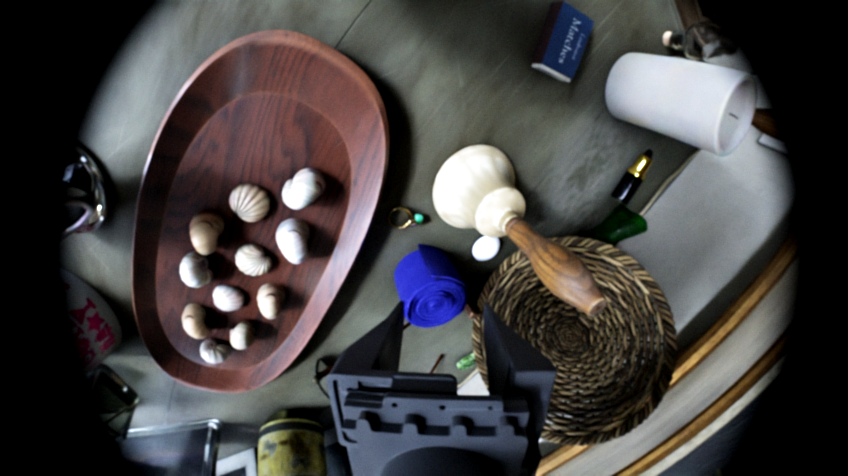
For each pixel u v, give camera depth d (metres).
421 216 0.251
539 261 0.164
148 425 0.321
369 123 0.186
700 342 0.264
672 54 0.231
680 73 0.169
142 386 0.275
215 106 0.152
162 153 0.150
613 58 0.221
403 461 0.107
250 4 0.134
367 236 0.257
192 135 0.157
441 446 0.110
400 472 0.102
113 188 0.160
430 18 0.170
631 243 0.424
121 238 0.181
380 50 0.174
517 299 0.322
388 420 0.114
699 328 0.305
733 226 0.310
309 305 0.268
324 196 0.213
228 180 0.182
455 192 0.234
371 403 0.115
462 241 0.293
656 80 0.186
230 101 0.155
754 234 0.284
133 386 0.270
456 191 0.233
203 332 0.226
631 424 0.205
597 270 0.262
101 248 0.178
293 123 0.176
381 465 0.115
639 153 0.298
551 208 0.305
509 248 0.320
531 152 0.256
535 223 0.310
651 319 0.217
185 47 0.134
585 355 0.274
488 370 0.178
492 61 0.199
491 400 0.108
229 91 0.150
